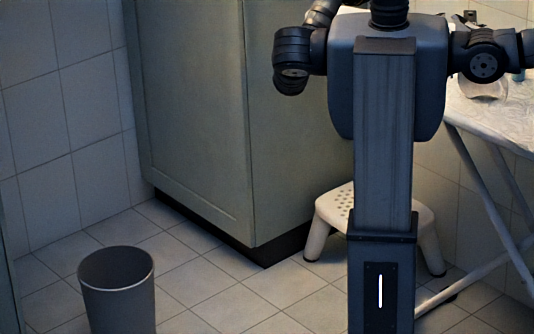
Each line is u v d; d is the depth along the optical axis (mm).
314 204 3677
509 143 2479
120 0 3631
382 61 2079
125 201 3961
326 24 2610
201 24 3332
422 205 3521
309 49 2267
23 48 3462
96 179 3840
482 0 3122
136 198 3990
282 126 3443
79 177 3789
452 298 3451
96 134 3769
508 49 2197
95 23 3601
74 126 3697
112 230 3867
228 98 3349
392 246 2266
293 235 3666
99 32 3624
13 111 3523
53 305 3520
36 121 3593
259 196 3492
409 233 2257
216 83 3384
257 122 3366
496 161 2881
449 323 3370
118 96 3769
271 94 3361
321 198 3578
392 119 2136
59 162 3712
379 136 2159
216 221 3664
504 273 3450
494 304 3439
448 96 2662
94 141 3774
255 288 3555
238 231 3580
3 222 3031
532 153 2437
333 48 2182
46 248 3790
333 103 2242
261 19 3222
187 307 3485
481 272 2976
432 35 2178
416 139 2258
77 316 3468
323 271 3618
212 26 3292
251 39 3226
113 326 3201
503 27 3098
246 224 3527
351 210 2337
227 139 3450
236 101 3321
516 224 3334
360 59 2083
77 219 3851
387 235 2254
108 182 3879
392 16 2189
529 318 3375
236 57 3240
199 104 3501
